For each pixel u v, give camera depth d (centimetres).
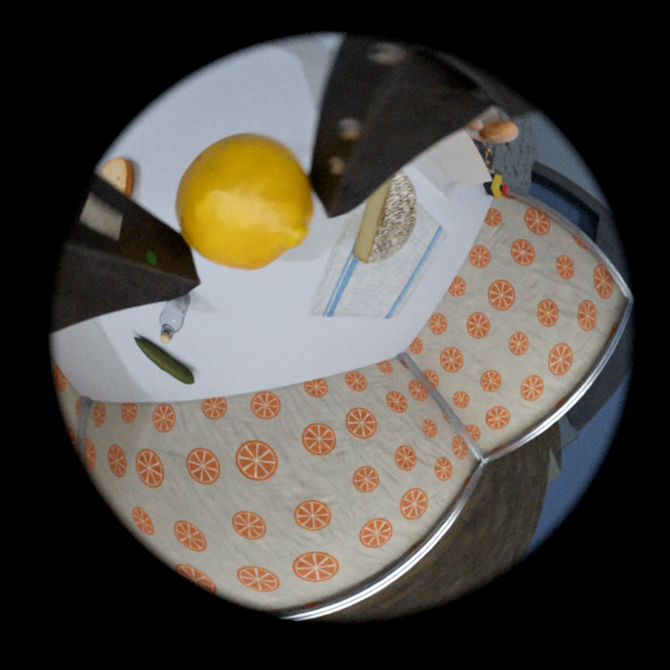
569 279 17.2
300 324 37.1
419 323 69.5
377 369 71.7
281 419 42.6
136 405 20.6
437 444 48.7
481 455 42.9
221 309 24.9
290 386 52.2
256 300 27.7
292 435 40.1
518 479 38.0
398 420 54.2
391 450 44.2
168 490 11.4
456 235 41.1
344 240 28.0
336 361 56.1
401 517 25.7
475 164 13.3
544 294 27.7
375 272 37.0
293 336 38.6
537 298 30.4
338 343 49.4
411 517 25.5
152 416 22.7
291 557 11.8
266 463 31.3
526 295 34.1
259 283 26.0
